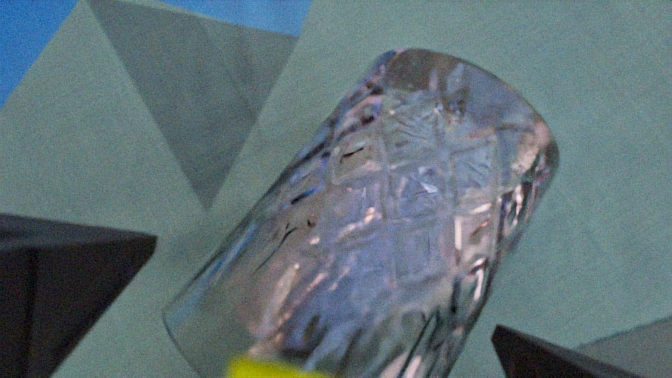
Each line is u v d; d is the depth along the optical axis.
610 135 0.170
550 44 0.179
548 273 0.160
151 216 0.170
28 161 0.177
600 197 0.165
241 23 0.186
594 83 0.175
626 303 0.157
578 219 0.164
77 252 0.070
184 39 0.186
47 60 0.186
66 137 0.179
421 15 0.184
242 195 0.171
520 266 0.161
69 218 0.172
